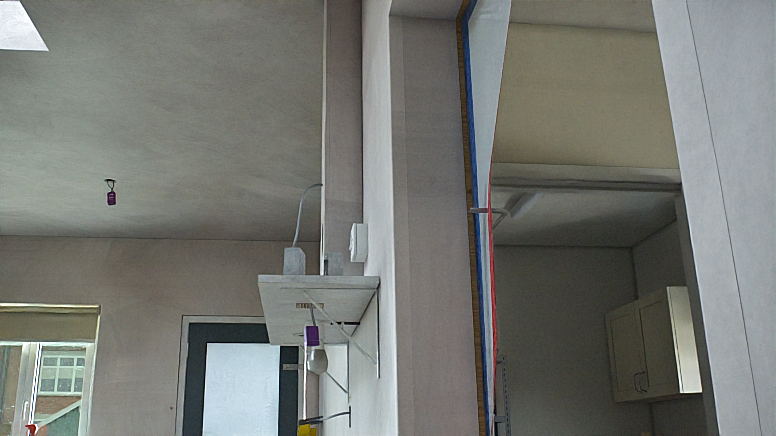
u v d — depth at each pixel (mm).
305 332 1746
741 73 298
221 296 5140
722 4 312
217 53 2774
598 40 2629
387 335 1426
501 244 5516
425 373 1296
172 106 3197
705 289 321
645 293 5418
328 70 2125
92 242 5143
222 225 4923
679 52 347
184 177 4040
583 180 2436
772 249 276
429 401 1281
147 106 3191
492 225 1418
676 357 4379
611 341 5296
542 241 5456
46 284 5007
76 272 5061
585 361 5327
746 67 295
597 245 5597
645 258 5432
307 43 2719
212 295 5134
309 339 1739
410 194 1402
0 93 3035
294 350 5106
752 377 286
